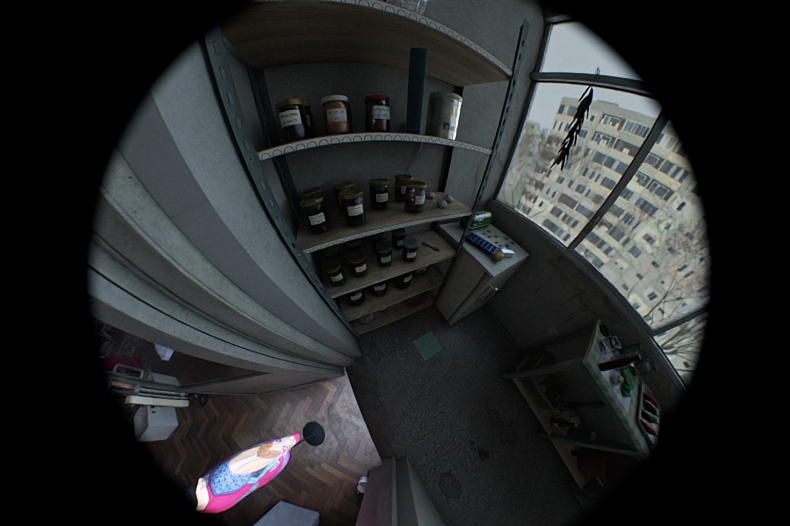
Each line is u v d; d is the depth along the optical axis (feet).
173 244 0.296
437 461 1.993
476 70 0.740
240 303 0.730
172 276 0.319
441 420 2.697
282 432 2.113
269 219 1.025
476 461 1.880
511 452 1.859
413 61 0.557
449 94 0.938
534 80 1.105
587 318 1.867
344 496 1.311
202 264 0.470
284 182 1.420
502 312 4.394
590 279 1.751
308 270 1.613
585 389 1.741
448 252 2.968
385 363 3.719
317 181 1.714
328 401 2.898
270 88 0.641
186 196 0.286
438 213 2.008
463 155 2.281
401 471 1.602
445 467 1.872
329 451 2.042
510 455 1.811
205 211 0.385
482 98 1.438
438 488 1.515
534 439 1.933
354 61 0.730
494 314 4.760
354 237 1.615
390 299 3.408
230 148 0.476
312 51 0.462
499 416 2.586
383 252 2.307
